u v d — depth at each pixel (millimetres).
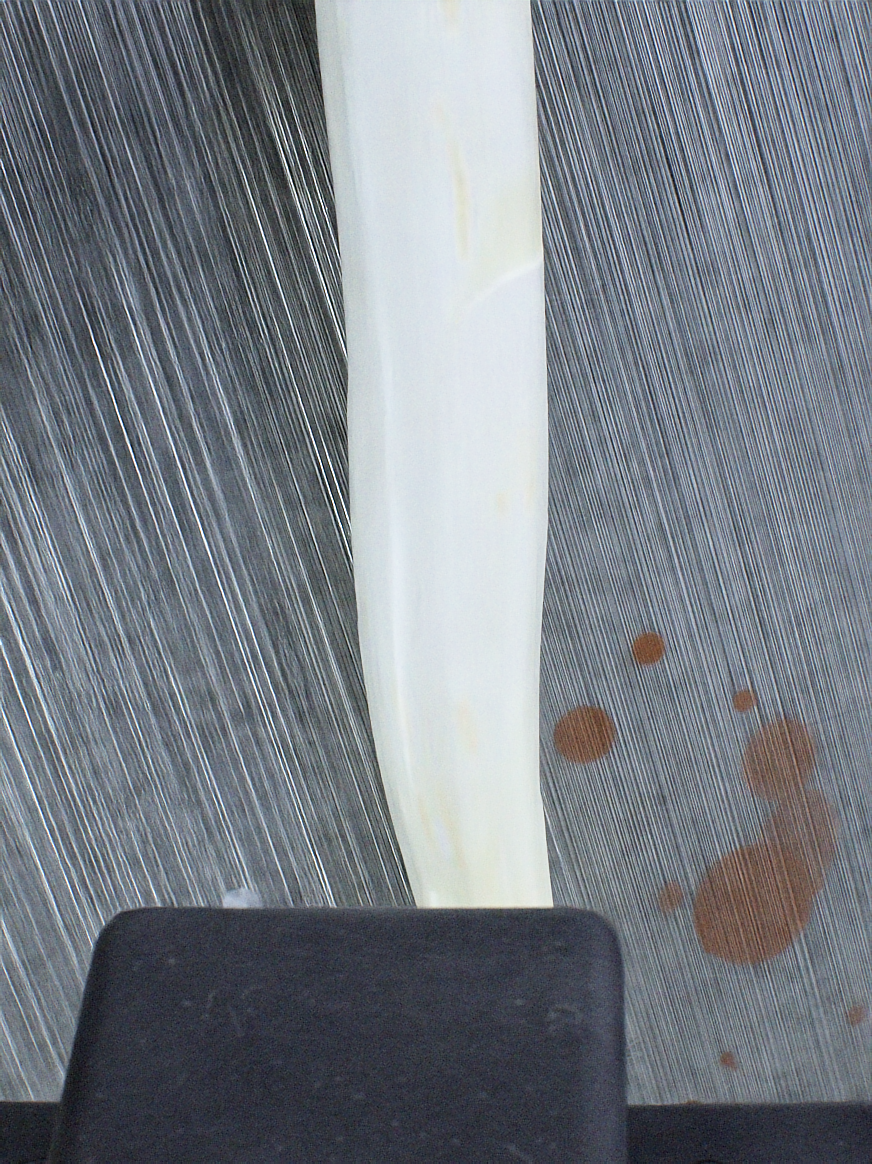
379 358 328
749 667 366
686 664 366
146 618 357
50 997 374
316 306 346
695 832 374
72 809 365
